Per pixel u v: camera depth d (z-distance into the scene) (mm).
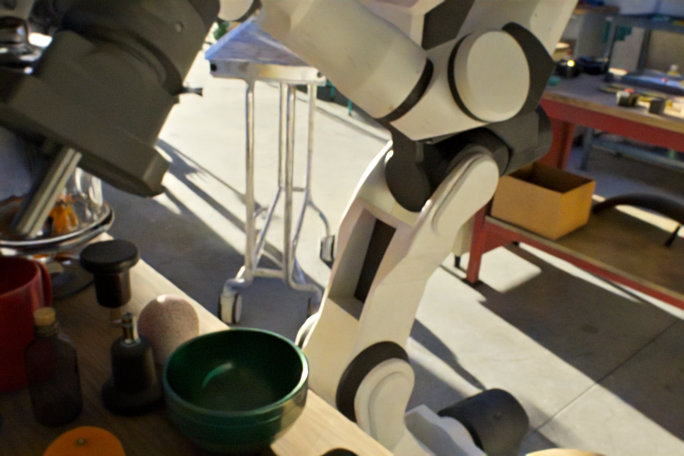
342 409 1037
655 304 2592
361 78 550
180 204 3186
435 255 1013
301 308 2407
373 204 1100
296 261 2190
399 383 1037
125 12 428
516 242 2992
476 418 1383
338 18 527
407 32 851
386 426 1059
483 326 2373
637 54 4108
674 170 4117
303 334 1106
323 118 4708
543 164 2558
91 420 576
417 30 844
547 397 2032
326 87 5576
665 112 2005
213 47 1854
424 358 2176
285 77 1749
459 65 552
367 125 4615
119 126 438
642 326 2439
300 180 3574
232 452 509
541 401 2013
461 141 1004
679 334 2405
